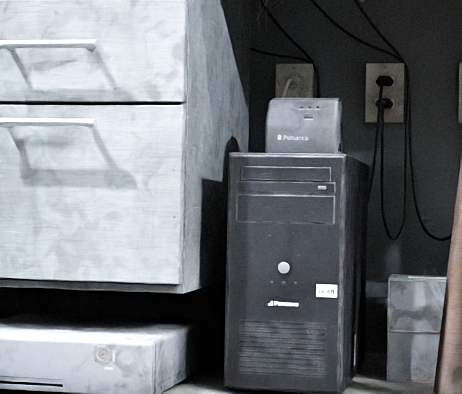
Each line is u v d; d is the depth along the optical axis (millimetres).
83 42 1657
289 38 2274
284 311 1701
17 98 1722
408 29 2259
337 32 2287
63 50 1709
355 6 2281
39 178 1713
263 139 2313
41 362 1655
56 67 1711
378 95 2229
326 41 2291
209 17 1826
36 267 1712
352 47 2281
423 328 1885
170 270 1670
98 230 1693
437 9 2248
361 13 2278
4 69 1727
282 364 1700
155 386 1635
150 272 1676
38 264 1711
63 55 1709
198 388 1767
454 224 1761
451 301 1742
